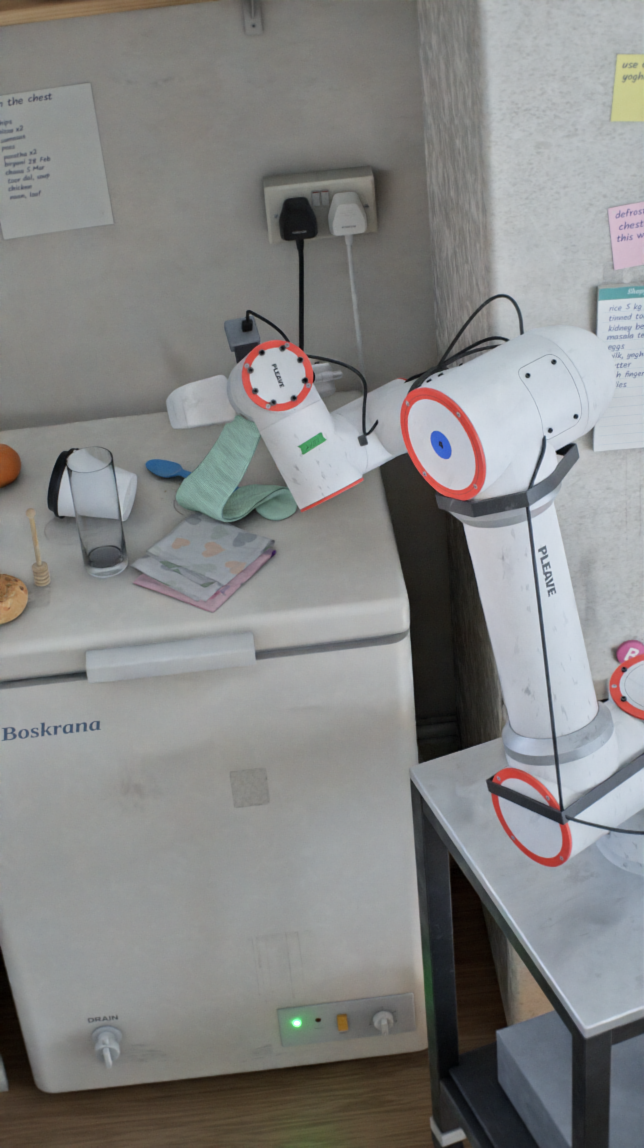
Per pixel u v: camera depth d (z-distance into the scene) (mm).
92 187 2930
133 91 2856
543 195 2312
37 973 2962
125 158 2911
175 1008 3028
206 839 2848
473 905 3414
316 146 2929
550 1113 2665
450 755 2595
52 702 2692
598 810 2253
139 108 2871
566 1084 2701
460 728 3389
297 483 2466
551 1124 2668
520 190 2306
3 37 2792
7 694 2678
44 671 2656
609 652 2682
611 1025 2249
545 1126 2694
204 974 2993
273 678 2704
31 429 3024
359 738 2774
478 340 2540
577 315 2402
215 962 2982
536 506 2118
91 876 2867
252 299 3055
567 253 2356
